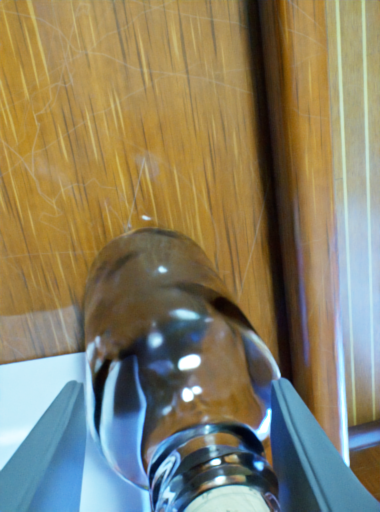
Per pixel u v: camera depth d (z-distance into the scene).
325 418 0.168
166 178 0.153
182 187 0.155
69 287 0.158
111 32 0.137
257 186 0.159
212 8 0.140
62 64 0.138
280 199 0.152
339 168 1.141
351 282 1.242
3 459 0.131
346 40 1.053
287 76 0.131
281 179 0.148
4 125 0.140
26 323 0.159
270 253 0.167
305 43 0.128
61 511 0.078
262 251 0.166
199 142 0.151
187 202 0.156
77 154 0.146
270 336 0.177
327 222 0.145
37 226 0.150
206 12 0.140
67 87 0.140
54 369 0.157
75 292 0.159
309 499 0.068
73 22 0.135
